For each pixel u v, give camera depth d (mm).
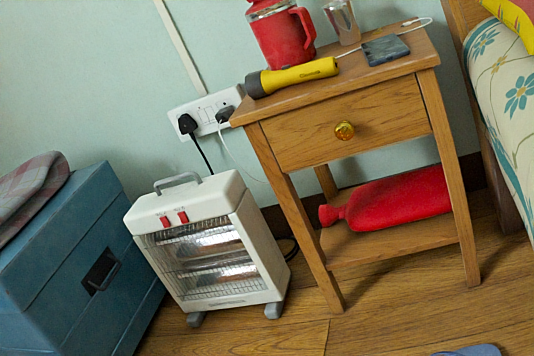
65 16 1173
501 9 605
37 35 1225
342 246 978
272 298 1079
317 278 959
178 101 1236
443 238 849
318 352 922
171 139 1304
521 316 745
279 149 823
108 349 1028
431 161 1153
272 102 778
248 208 1033
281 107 765
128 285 1171
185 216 1001
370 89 727
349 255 940
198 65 1168
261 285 1096
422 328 852
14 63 1296
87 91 1286
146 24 1139
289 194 867
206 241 1109
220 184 990
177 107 1204
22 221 1003
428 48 696
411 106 724
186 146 1304
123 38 1173
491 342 733
